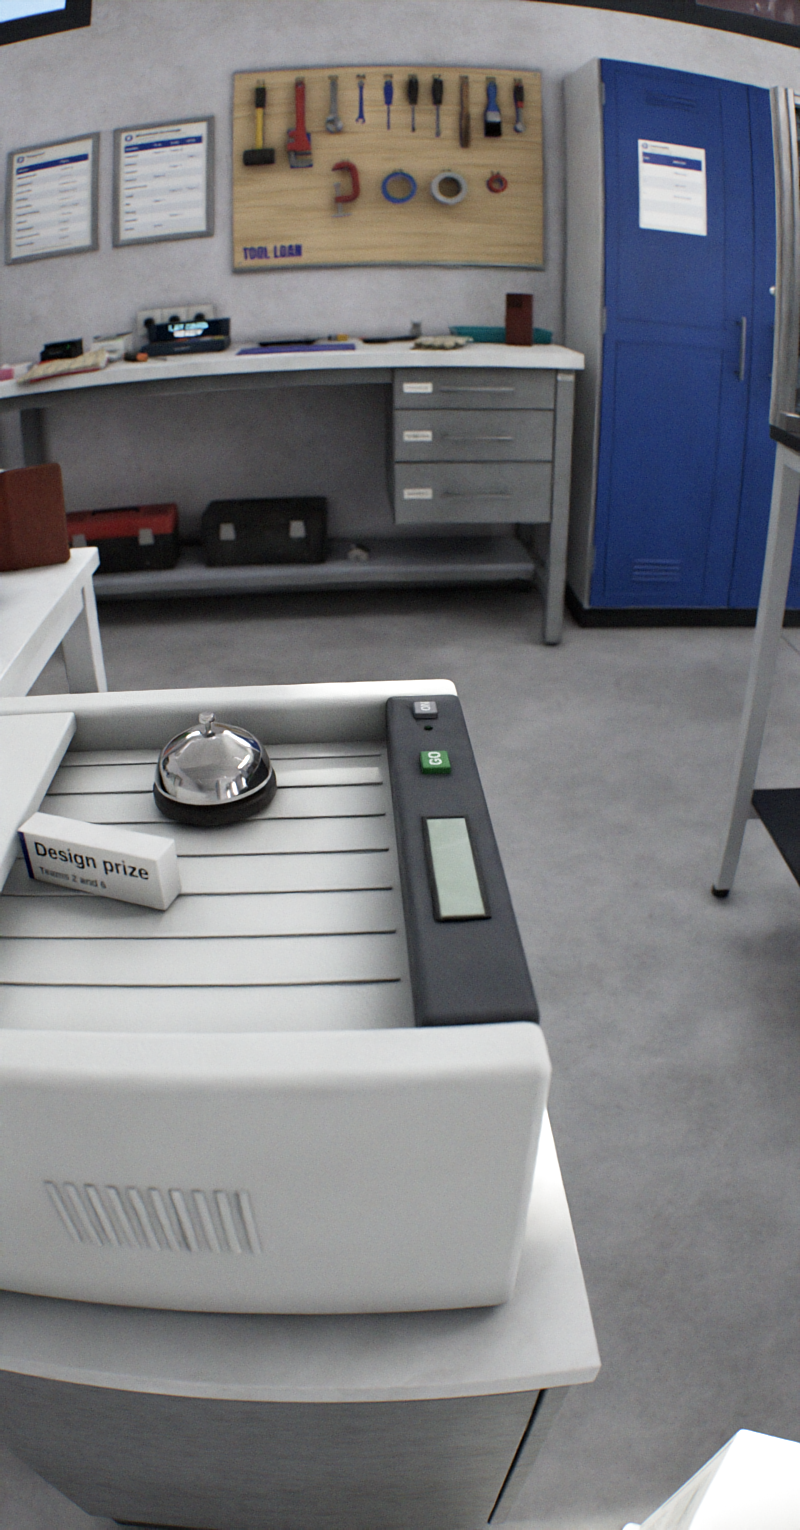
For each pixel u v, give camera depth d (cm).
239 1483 57.5
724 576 295.2
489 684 269.3
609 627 307.3
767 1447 52.4
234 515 295.0
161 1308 48.5
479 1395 46.9
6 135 247.7
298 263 282.8
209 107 253.1
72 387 242.8
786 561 148.7
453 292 292.2
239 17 234.8
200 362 242.8
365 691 71.6
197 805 61.2
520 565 302.4
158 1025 45.9
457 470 265.2
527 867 192.6
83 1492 62.7
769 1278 105.9
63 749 66.6
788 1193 118.7
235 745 62.0
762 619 154.7
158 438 310.0
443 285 290.8
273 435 312.6
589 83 225.8
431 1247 45.3
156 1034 40.8
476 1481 58.5
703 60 246.9
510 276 290.1
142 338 292.6
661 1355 97.4
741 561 292.5
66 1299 49.1
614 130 224.9
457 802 57.4
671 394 266.1
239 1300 47.7
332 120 254.8
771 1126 130.6
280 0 232.4
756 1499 48.3
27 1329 46.4
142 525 294.3
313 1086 38.7
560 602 286.3
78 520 295.4
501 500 270.2
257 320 293.0
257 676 275.5
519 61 249.8
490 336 273.7
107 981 48.4
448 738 64.5
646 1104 136.9
